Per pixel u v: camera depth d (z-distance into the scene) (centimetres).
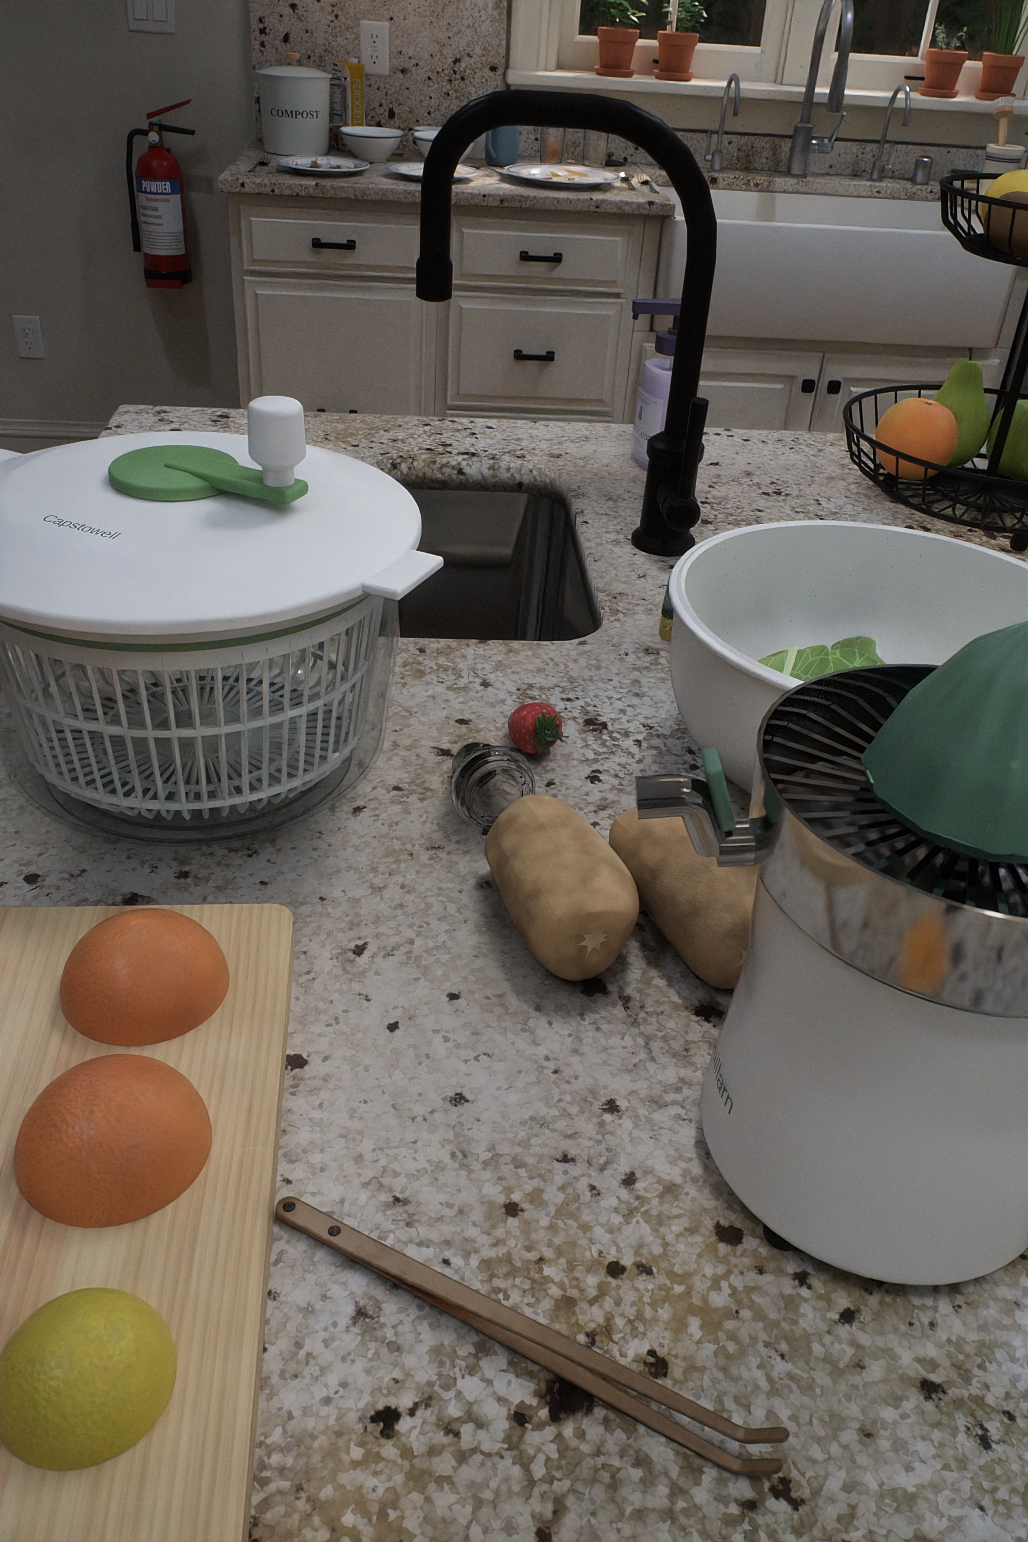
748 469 124.4
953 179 107.9
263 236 267.5
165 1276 43.4
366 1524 38.8
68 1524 36.4
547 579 126.7
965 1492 40.7
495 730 79.3
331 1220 47.5
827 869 38.1
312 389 286.5
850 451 115.6
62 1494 37.1
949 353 292.7
